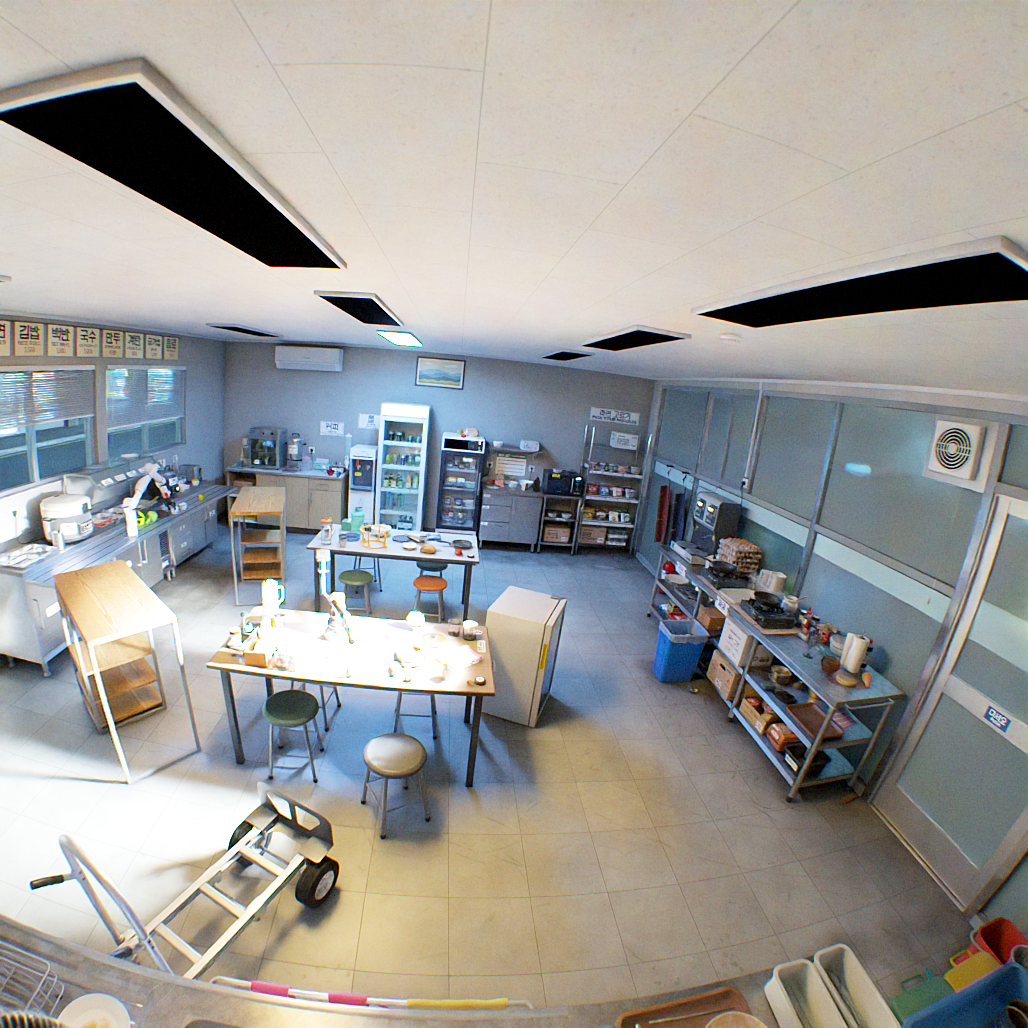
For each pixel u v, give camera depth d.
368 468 6.613
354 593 5.062
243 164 0.779
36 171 0.675
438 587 4.357
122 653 2.615
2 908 1.210
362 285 2.161
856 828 2.273
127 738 2.473
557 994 1.473
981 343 1.195
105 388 3.888
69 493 3.532
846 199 0.658
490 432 6.992
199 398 5.826
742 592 3.864
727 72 0.433
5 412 2.700
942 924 1.512
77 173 0.729
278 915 1.669
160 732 2.606
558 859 2.186
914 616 4.989
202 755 2.516
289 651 2.554
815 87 0.410
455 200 1.019
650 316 2.198
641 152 0.687
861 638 2.604
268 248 1.403
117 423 4.171
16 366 2.722
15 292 1.926
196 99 0.547
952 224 0.597
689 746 3.129
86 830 1.773
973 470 2.030
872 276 0.921
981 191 0.470
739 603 3.581
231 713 2.425
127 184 0.785
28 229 1.013
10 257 1.264
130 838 1.825
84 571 2.571
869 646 2.641
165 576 4.750
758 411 4.320
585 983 1.522
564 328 3.060
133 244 1.328
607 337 3.034
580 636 4.668
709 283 1.430
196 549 5.175
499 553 6.822
